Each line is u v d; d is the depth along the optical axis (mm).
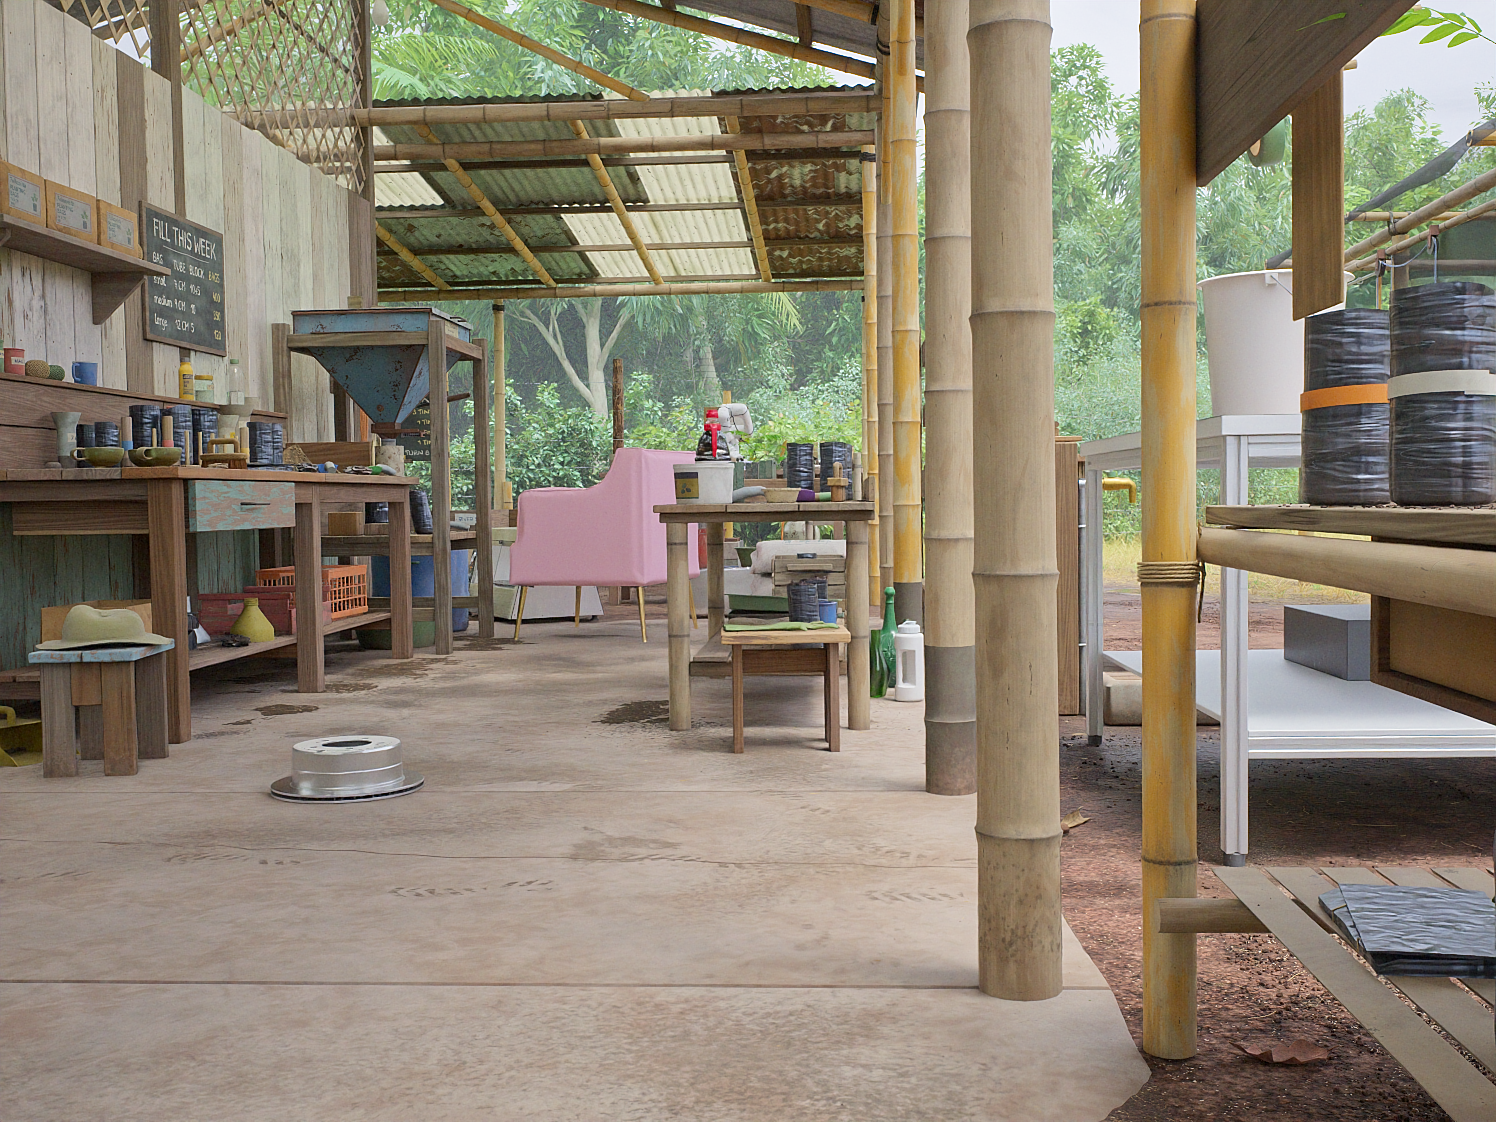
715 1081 1641
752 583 7390
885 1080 1637
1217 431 2532
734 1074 1657
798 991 1936
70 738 3546
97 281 4897
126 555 5120
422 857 2697
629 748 3845
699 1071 1667
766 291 12258
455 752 3823
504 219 10680
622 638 6896
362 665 5901
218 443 4469
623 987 1962
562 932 2216
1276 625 7077
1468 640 1279
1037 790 1880
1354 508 1247
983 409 1885
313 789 3241
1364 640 3166
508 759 3708
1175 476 1660
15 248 4421
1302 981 1943
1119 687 4112
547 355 35698
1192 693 1678
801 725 4190
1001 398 1868
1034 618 1874
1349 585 1197
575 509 6751
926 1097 1589
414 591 7222
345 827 2957
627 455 6663
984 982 1919
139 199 5245
